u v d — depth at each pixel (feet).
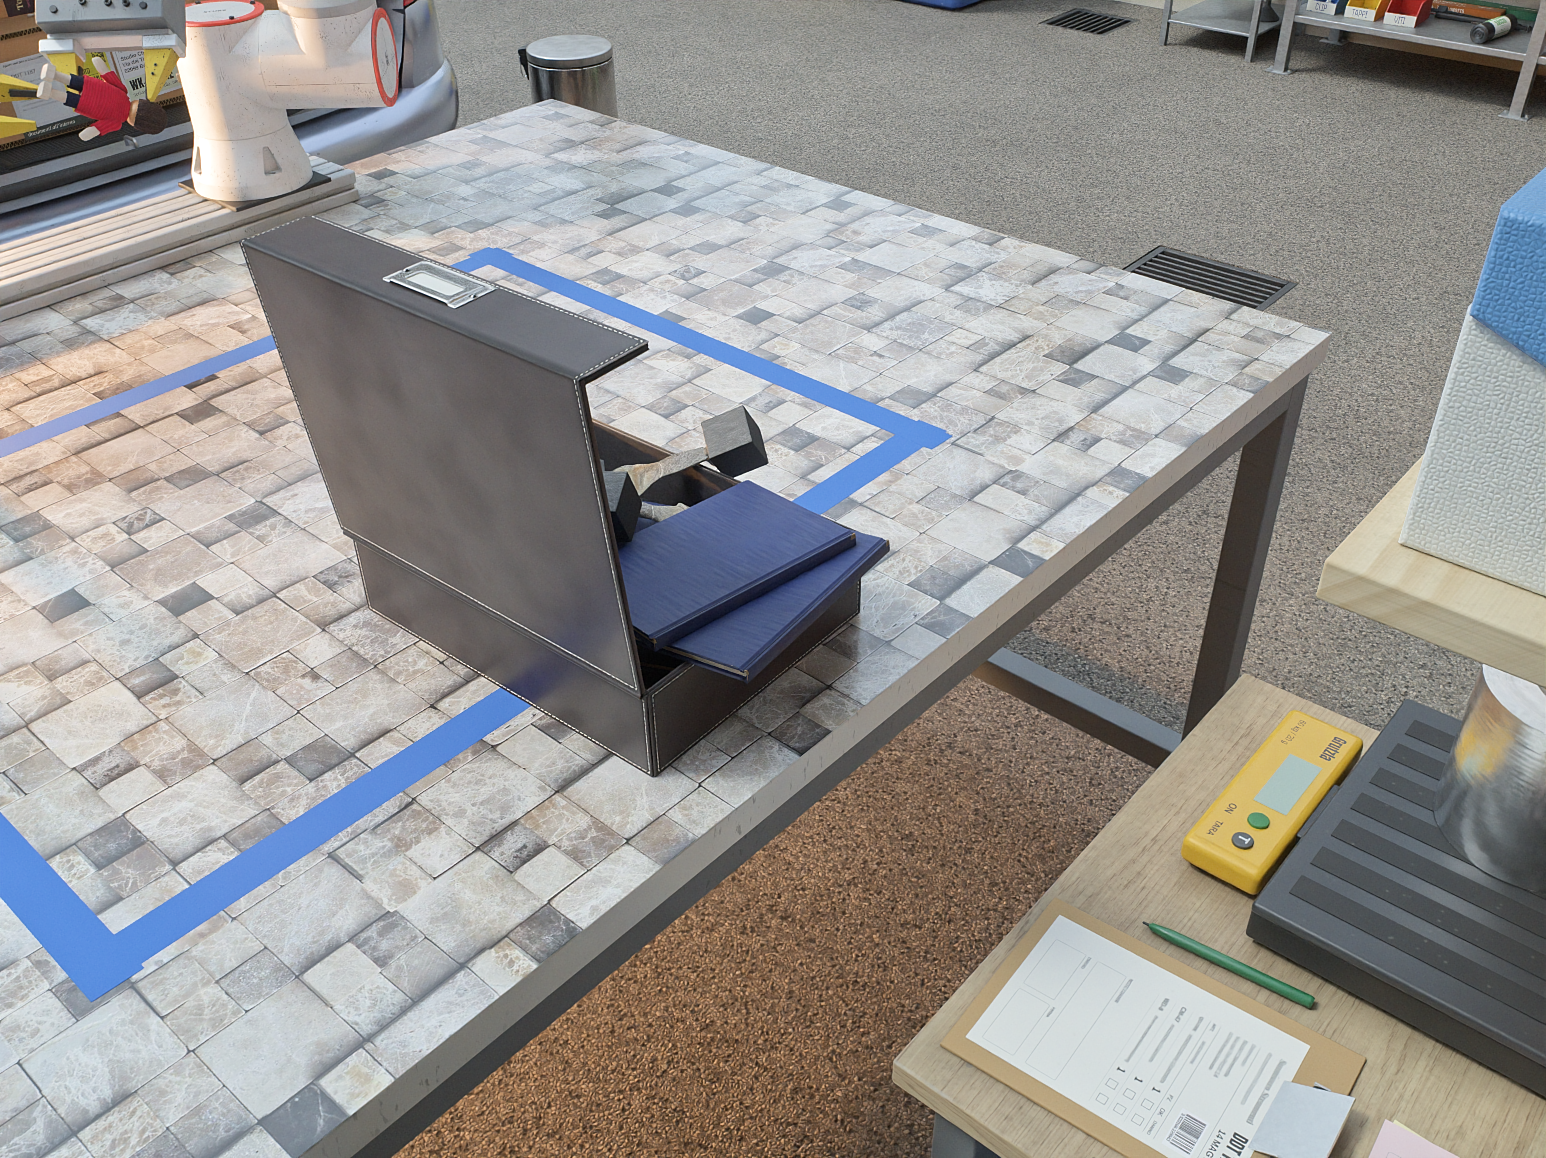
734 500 3.735
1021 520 4.170
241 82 5.688
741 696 3.490
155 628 3.809
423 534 3.390
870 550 3.536
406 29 10.334
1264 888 3.668
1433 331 11.273
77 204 8.699
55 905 3.028
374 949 2.922
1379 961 3.471
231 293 5.535
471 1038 2.805
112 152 9.138
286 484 4.390
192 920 2.990
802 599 3.371
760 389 4.842
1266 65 17.034
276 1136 2.579
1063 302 5.363
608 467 4.220
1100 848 4.040
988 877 6.723
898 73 16.984
